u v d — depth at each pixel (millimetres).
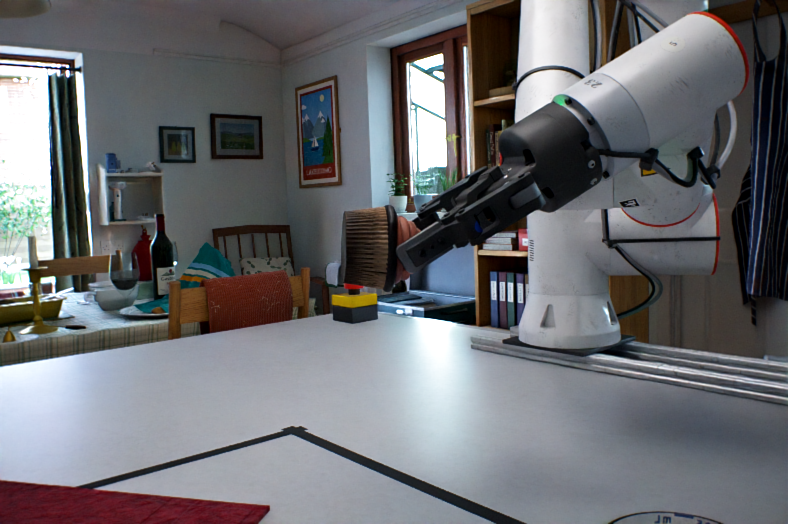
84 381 922
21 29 3729
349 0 3908
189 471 586
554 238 916
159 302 2030
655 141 498
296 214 4822
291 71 4723
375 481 553
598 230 897
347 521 483
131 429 707
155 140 4266
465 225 445
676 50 490
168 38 4289
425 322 1301
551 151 475
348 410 752
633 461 571
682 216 610
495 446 623
